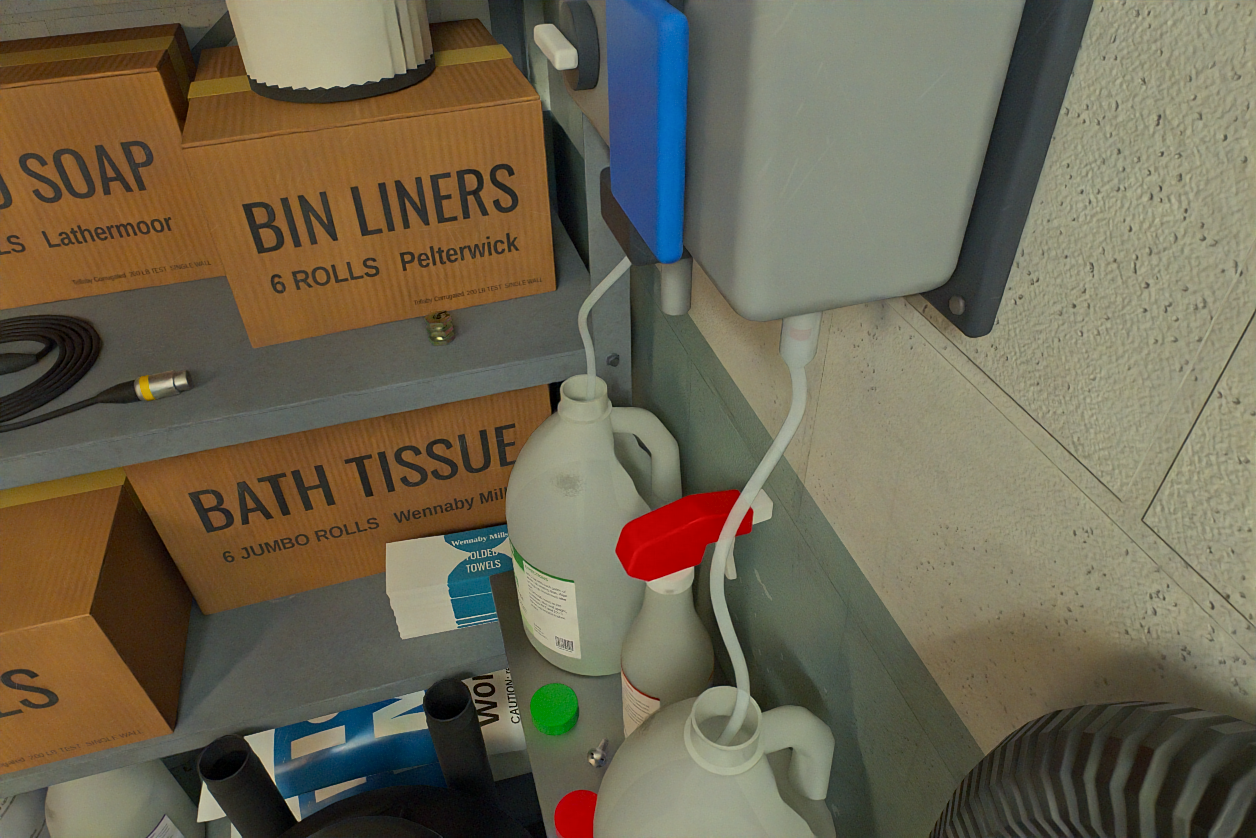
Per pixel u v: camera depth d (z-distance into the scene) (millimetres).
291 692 983
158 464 913
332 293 774
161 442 702
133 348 787
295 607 1080
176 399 724
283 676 1000
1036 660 338
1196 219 230
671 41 261
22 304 850
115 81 750
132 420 703
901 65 250
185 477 934
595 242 702
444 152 728
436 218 762
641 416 689
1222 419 235
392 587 986
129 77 751
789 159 259
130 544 928
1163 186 238
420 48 750
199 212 843
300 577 1081
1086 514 295
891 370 402
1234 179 217
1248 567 236
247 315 760
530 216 792
